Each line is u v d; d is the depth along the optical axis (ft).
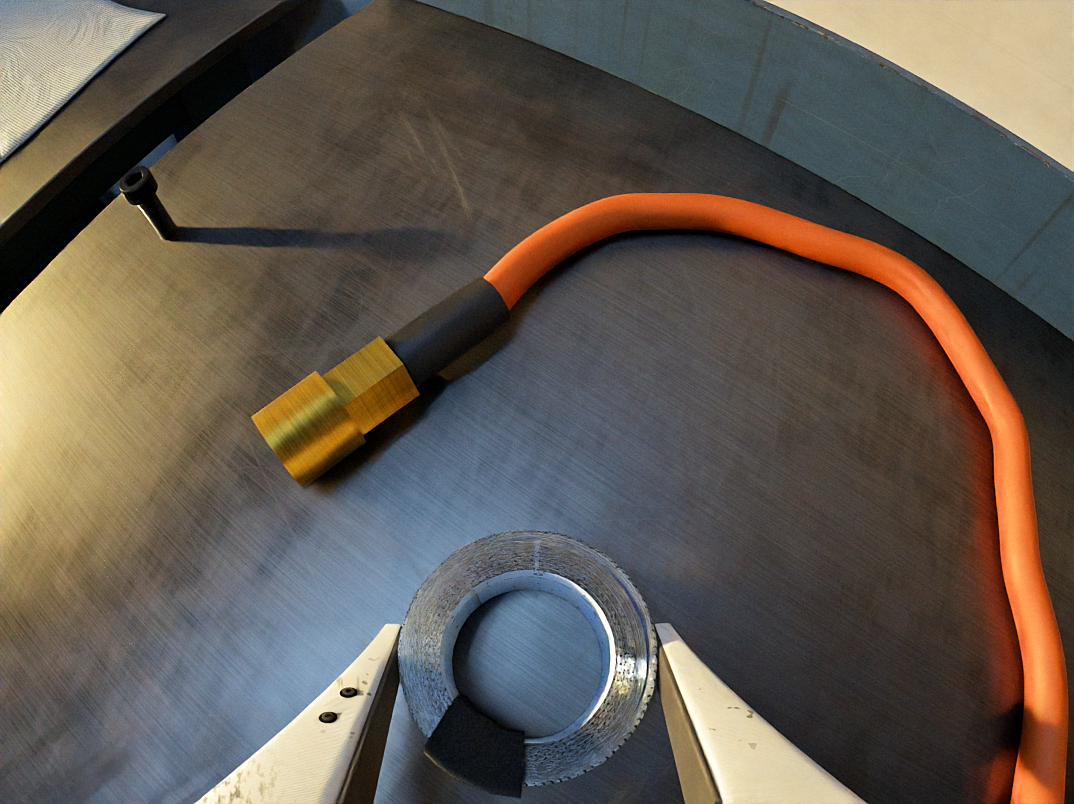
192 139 0.805
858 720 0.504
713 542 0.578
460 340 0.605
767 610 0.550
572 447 0.616
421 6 0.943
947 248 0.733
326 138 0.798
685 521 0.586
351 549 0.568
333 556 0.564
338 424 0.546
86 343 0.657
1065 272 0.631
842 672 0.524
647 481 0.602
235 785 0.284
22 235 0.904
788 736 0.501
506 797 0.478
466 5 0.900
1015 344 0.683
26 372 0.639
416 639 0.451
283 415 0.534
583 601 0.505
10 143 0.819
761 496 0.597
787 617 0.547
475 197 0.751
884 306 0.698
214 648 0.522
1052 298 0.669
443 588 0.469
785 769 0.309
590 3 0.777
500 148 0.789
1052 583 0.554
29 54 0.936
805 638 0.539
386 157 0.780
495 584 0.503
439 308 0.607
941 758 0.484
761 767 0.313
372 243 0.719
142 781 0.461
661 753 0.496
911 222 0.742
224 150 0.792
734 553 0.573
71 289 0.692
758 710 0.511
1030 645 0.501
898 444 0.623
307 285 0.693
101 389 0.632
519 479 0.601
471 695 0.516
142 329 0.666
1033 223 0.619
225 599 0.542
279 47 1.319
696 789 0.328
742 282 0.705
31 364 0.644
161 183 0.768
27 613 0.519
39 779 0.453
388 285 0.693
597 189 0.760
